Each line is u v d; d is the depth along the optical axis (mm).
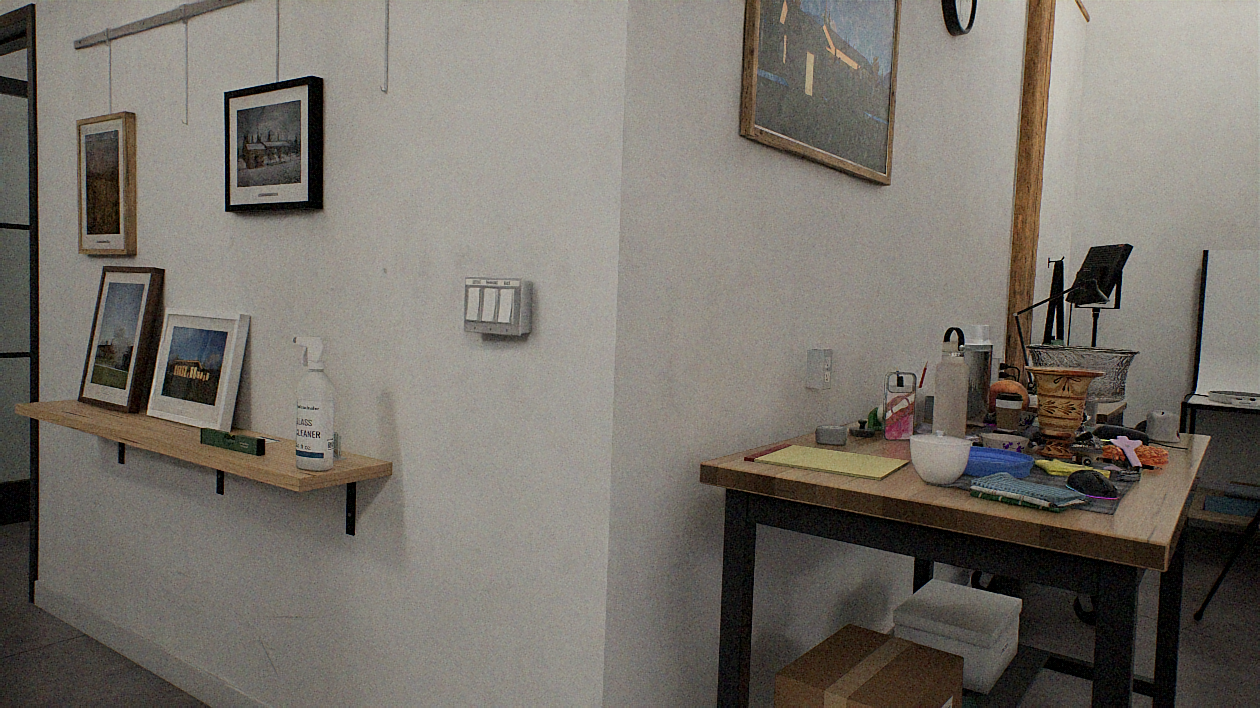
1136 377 5180
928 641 2344
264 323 2295
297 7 2167
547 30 1681
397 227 1964
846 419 2560
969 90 3369
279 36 2217
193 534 2539
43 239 3109
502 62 1755
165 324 2531
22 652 2805
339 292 2098
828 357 2299
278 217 2243
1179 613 2369
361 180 2036
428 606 1932
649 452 1717
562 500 1689
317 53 2124
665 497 1776
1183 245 5027
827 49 2225
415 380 1940
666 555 1794
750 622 1754
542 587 1726
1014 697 2252
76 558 3011
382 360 2008
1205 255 4901
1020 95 4029
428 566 1929
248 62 2305
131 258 2724
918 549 1512
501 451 1785
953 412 1980
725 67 1860
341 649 2127
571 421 1670
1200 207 4976
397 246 1965
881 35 2522
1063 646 3154
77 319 2964
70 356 3003
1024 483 1546
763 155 2028
